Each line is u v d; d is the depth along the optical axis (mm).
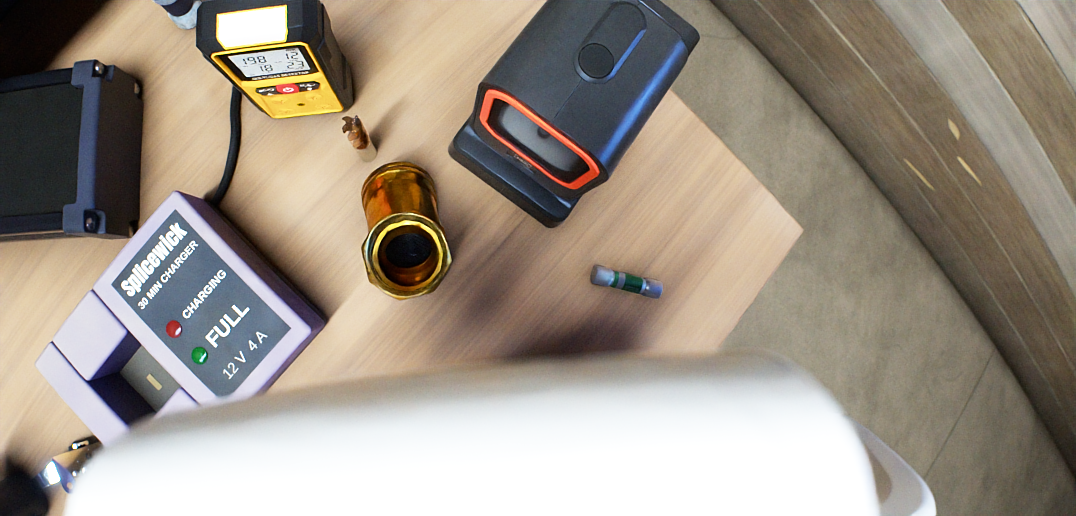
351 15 372
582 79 253
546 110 241
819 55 1294
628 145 259
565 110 243
